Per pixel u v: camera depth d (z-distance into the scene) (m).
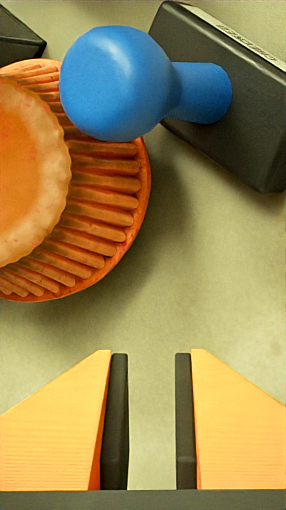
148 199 0.428
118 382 0.159
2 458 0.126
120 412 0.150
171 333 0.445
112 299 0.460
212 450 0.128
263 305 0.422
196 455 0.139
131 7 0.452
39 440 0.132
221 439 0.131
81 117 0.373
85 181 0.398
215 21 0.420
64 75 0.377
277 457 0.126
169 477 0.446
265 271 0.421
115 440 0.142
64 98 0.377
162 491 0.082
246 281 0.426
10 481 0.120
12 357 0.490
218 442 0.131
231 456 0.126
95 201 0.405
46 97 0.397
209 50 0.410
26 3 0.482
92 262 0.421
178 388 0.156
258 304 0.423
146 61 0.366
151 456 0.451
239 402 0.144
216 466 0.123
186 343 0.441
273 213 0.419
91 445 0.130
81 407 0.143
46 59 0.435
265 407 0.142
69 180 0.391
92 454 0.127
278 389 0.419
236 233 0.428
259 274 0.423
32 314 0.483
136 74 0.364
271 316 0.420
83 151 0.399
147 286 0.450
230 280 0.429
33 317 0.483
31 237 0.393
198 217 0.437
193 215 0.438
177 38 0.418
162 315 0.447
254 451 0.128
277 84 0.395
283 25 0.415
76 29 0.467
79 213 0.400
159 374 0.448
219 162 0.409
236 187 0.427
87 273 0.427
